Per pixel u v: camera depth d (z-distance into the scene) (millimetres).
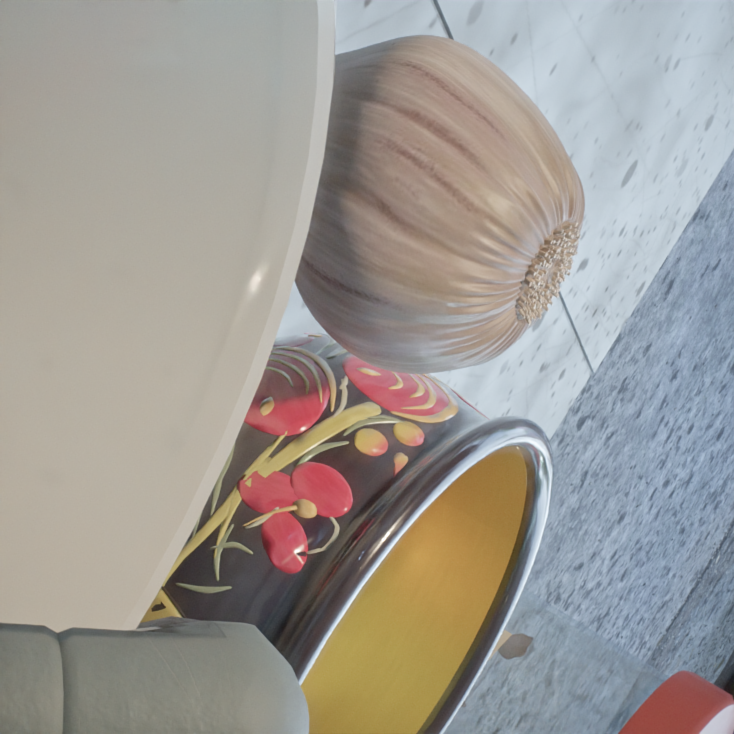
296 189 253
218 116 247
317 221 318
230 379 265
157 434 267
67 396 265
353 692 421
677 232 653
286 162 250
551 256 324
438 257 312
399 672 420
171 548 271
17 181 254
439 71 319
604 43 520
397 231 312
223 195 254
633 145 576
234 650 133
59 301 261
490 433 354
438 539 417
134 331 263
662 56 561
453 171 311
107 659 129
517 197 315
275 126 247
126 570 270
